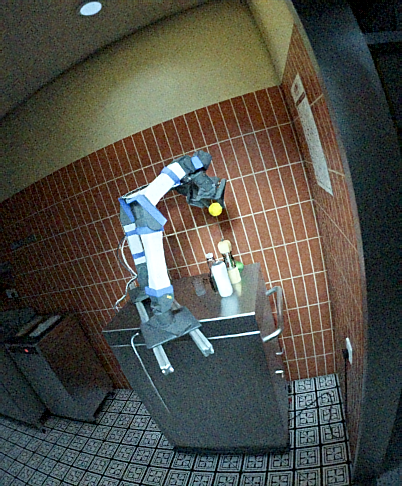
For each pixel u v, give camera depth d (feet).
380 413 2.446
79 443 5.653
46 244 6.424
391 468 2.915
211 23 4.003
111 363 7.260
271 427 3.817
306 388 5.639
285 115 4.308
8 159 5.926
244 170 4.794
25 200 6.171
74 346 6.493
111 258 6.054
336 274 3.870
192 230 5.391
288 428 4.768
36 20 2.792
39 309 7.316
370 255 1.972
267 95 4.264
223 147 4.746
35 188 5.979
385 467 2.998
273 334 3.373
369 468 2.839
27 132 5.554
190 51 4.274
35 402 6.256
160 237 3.111
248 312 3.244
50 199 5.966
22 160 5.828
